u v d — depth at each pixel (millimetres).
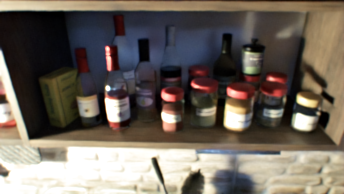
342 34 577
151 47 811
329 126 624
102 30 791
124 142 601
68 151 1021
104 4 467
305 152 994
